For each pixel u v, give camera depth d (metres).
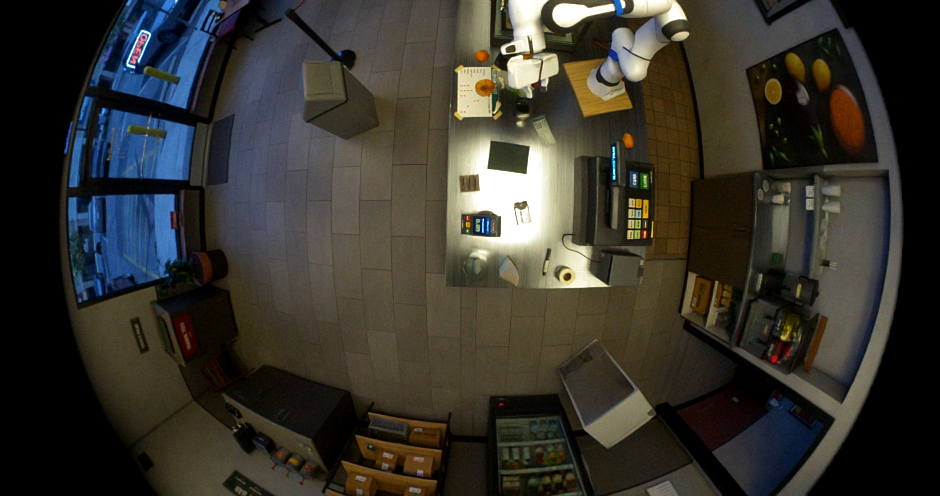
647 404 1.355
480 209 1.213
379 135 2.092
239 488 0.674
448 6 1.986
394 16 1.997
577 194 1.147
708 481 0.898
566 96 1.167
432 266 2.166
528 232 1.218
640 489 1.225
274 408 1.591
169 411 0.807
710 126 1.814
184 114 1.549
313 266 2.186
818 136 0.560
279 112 2.079
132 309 0.779
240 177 2.134
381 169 2.113
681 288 2.155
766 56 0.849
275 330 2.255
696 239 1.934
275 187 2.137
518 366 2.226
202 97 1.777
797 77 0.598
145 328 0.927
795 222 1.014
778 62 0.737
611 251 1.195
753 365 1.085
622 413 1.360
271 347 2.277
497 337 2.205
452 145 1.193
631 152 1.181
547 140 1.182
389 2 1.981
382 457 1.636
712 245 1.707
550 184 1.200
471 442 2.203
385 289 2.188
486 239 1.223
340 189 2.130
